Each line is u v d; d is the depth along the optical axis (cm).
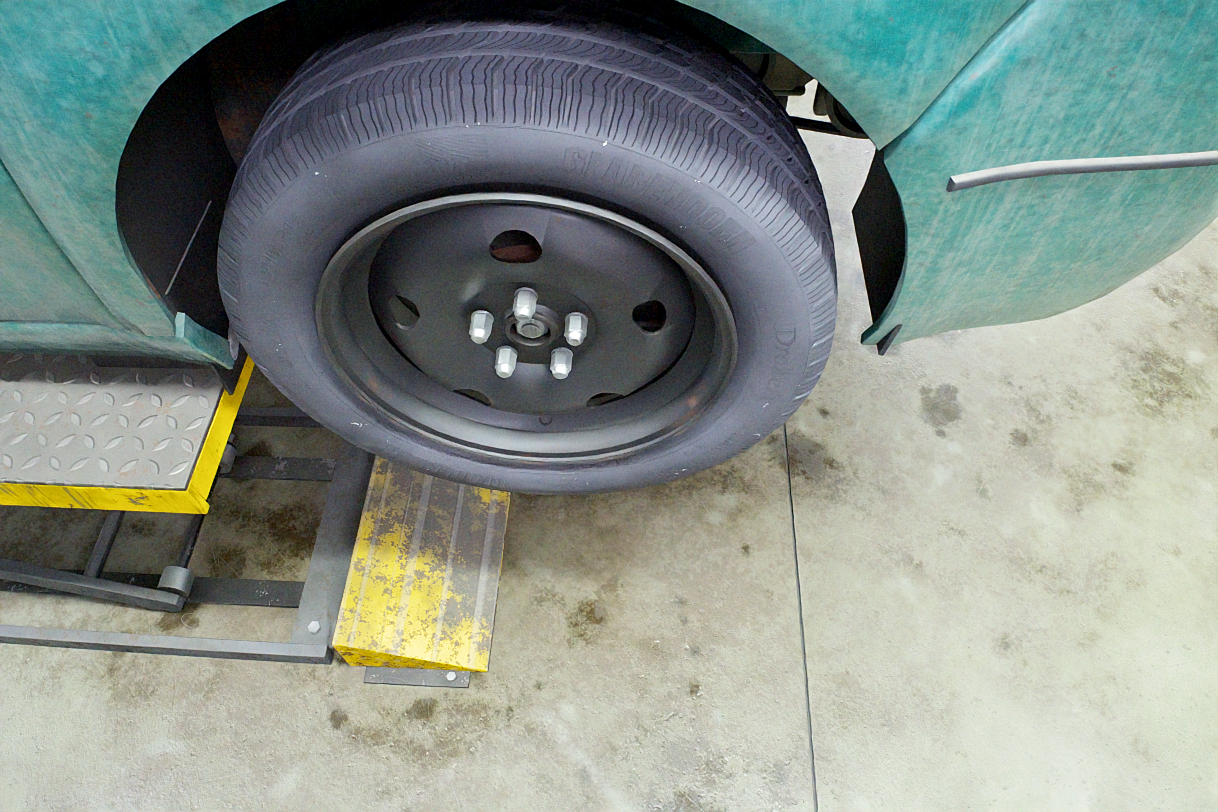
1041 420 165.4
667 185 63.2
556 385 90.7
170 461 90.4
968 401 168.4
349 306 83.1
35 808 125.2
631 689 136.0
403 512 146.1
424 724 133.1
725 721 132.8
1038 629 140.5
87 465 90.3
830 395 169.7
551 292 80.7
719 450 94.0
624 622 142.7
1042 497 155.3
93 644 137.6
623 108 59.6
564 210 72.5
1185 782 125.2
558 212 72.5
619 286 76.2
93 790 126.9
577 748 130.7
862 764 128.5
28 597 146.0
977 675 136.2
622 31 64.3
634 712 133.8
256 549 151.4
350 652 132.5
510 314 82.8
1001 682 135.4
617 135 60.2
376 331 87.8
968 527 152.0
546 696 135.5
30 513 156.0
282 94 70.1
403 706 134.7
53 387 96.6
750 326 77.8
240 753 130.4
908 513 153.9
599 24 64.1
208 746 131.1
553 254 73.3
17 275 75.8
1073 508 153.8
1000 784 126.2
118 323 80.9
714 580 146.9
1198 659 136.5
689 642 140.4
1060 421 165.2
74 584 134.9
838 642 140.0
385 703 135.0
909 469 159.3
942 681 135.7
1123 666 136.3
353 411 91.6
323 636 140.9
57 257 71.0
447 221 73.5
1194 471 157.9
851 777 127.4
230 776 128.4
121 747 130.9
